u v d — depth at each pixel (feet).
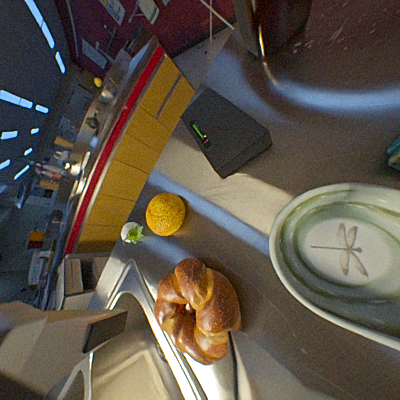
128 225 0.766
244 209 0.451
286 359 0.272
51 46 11.130
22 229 15.858
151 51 3.215
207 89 0.636
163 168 0.846
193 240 0.557
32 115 13.713
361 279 0.221
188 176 0.675
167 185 0.772
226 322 0.311
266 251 0.376
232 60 0.682
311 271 0.277
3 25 6.658
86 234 4.626
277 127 0.439
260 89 0.518
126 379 0.934
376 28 0.312
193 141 0.719
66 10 9.550
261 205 0.418
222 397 0.328
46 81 13.344
